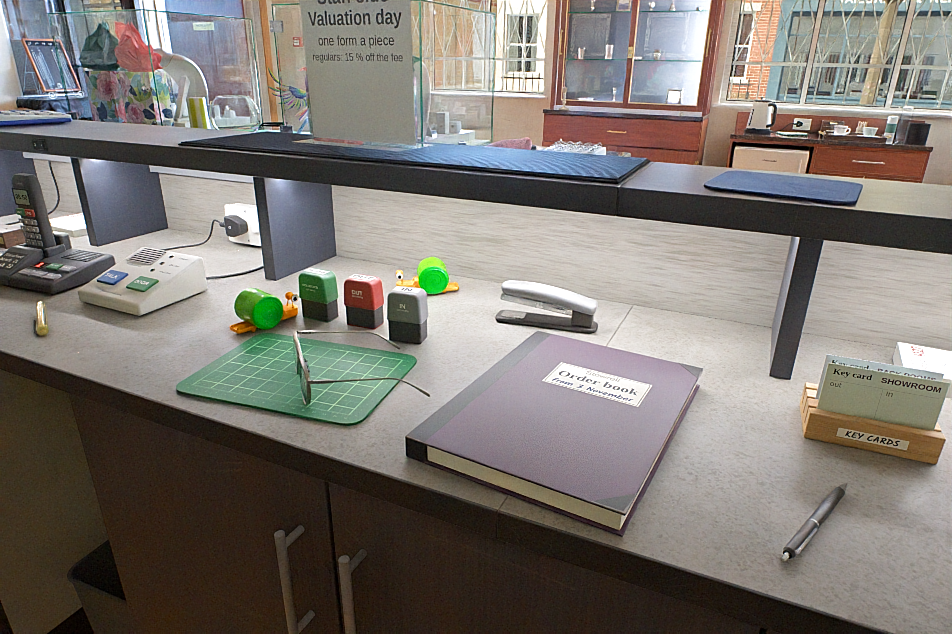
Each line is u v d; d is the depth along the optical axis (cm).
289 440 62.0
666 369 72.7
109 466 79.1
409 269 114.1
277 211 104.0
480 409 63.6
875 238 64.0
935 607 43.7
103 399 73.0
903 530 51.1
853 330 86.5
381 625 66.2
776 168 418.4
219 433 65.5
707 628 48.4
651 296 97.2
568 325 88.6
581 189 75.4
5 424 114.5
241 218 123.1
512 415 62.6
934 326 82.1
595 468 54.5
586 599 52.6
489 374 70.7
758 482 56.9
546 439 58.7
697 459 60.1
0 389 112.6
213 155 98.8
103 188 123.4
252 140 105.7
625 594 50.7
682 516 52.4
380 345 83.2
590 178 76.4
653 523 51.6
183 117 271.6
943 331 81.8
